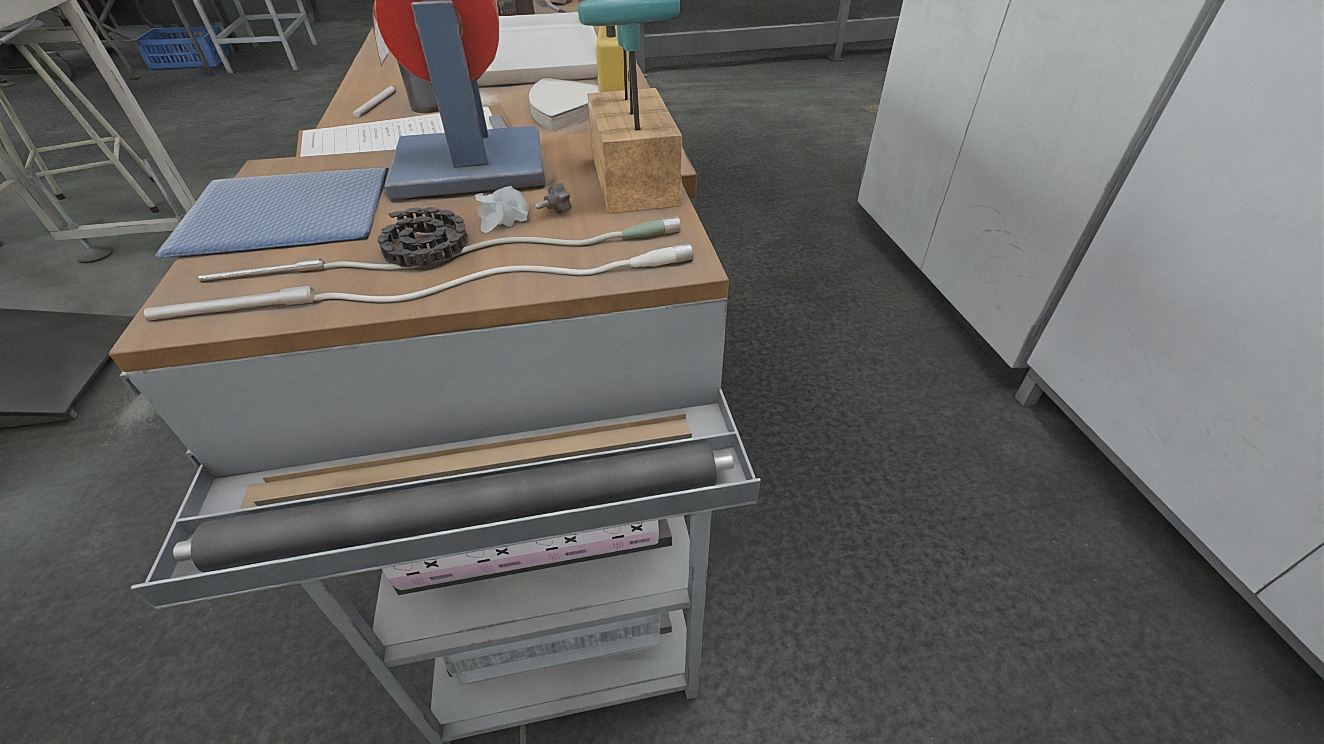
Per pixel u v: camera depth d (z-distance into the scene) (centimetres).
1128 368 135.6
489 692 111.7
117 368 189.1
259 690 119.6
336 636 126.9
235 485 55.8
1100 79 133.0
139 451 164.6
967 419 168.7
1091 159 137.5
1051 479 153.6
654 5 51.4
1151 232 126.2
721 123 328.7
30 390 171.2
